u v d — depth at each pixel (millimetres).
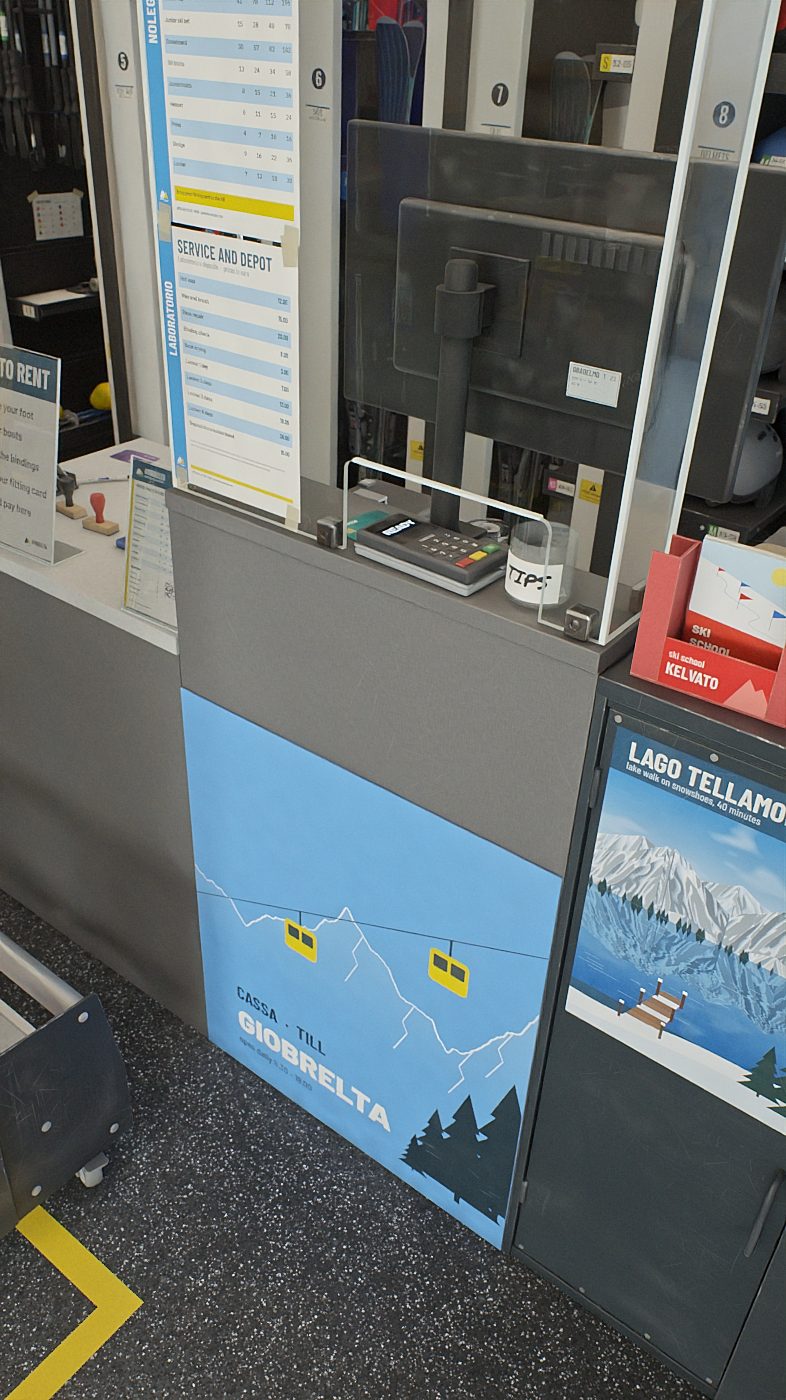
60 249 4016
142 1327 1516
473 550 1178
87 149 3184
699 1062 1218
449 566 1147
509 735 1182
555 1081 1391
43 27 3587
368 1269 1598
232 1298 1555
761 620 1010
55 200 3927
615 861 1170
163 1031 1952
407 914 1422
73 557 1686
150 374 3424
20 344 4026
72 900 2054
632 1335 1518
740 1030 1160
